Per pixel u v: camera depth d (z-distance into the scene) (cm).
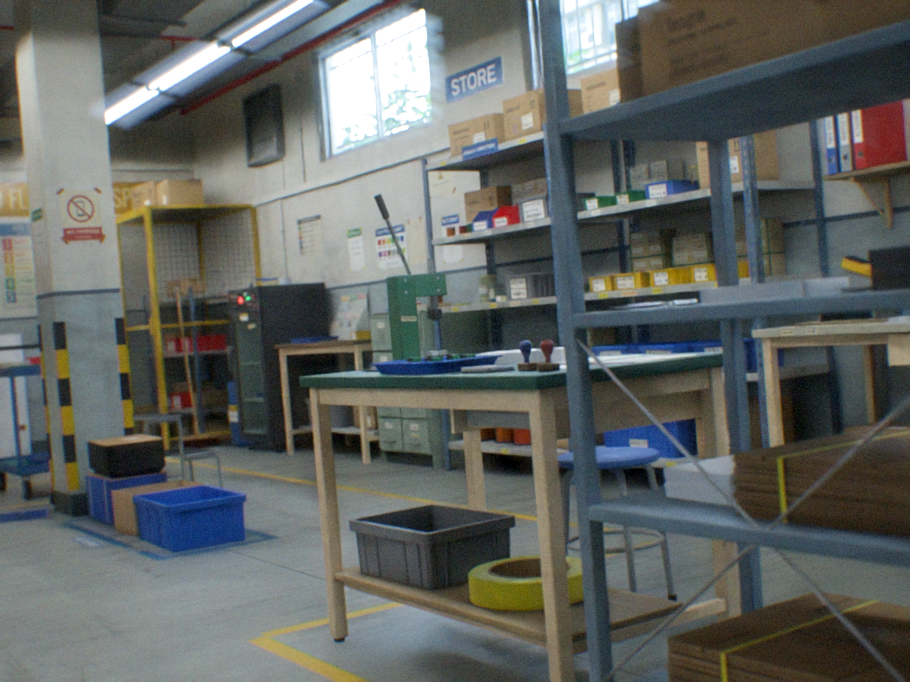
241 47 996.7
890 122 468.2
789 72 182.3
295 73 909.2
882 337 411.2
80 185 626.0
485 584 275.4
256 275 994.6
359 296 851.9
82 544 529.6
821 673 190.8
